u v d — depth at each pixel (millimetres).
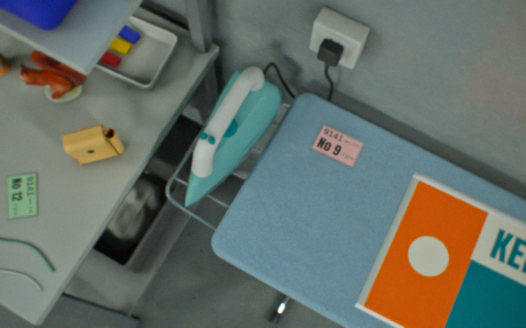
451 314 974
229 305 1833
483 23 762
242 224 1019
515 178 1074
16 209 1051
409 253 1006
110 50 1157
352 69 1032
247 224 1020
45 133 1101
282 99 1085
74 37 739
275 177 1048
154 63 1149
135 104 1123
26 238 1036
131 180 1080
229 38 1170
